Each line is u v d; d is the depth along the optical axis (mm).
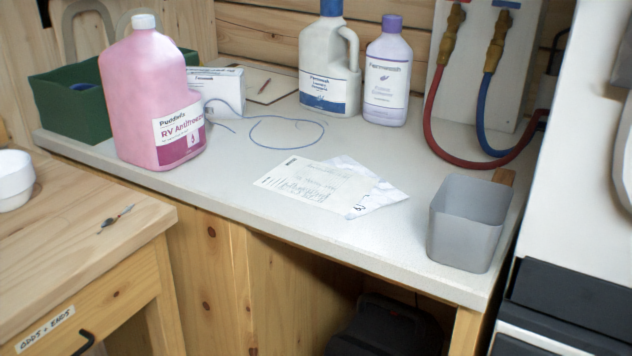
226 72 1247
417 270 793
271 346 1309
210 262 1116
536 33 1116
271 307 1251
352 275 1727
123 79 958
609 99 561
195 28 1618
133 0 1381
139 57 938
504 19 1069
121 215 907
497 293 995
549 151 620
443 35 1132
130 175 1073
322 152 1132
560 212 646
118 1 1340
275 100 1390
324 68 1248
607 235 627
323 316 1586
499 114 1223
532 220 670
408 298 1804
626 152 542
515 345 764
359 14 1443
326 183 1012
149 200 951
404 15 1374
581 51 555
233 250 1056
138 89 951
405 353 1265
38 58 1188
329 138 1195
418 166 1083
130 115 994
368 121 1276
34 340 748
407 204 953
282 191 985
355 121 1283
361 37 1463
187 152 1070
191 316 1257
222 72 1247
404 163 1094
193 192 988
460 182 859
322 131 1228
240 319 1152
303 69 1291
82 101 1092
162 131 997
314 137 1198
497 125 1237
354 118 1299
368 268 840
